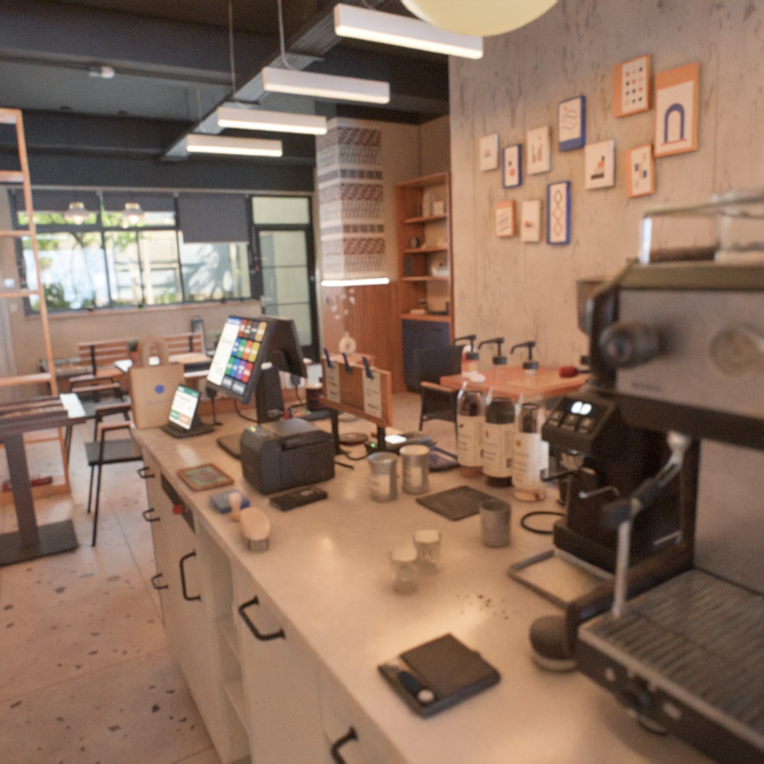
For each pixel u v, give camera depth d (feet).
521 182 12.386
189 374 7.038
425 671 2.393
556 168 11.575
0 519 11.907
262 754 4.063
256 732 4.120
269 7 13.605
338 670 2.509
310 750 3.167
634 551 3.057
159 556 6.913
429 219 20.692
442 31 9.276
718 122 8.832
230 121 13.455
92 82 18.114
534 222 12.096
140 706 6.504
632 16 9.772
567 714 2.200
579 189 11.177
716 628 2.136
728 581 2.300
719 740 1.630
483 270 13.772
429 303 22.491
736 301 1.610
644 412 1.932
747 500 2.186
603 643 1.964
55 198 23.438
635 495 1.943
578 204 11.243
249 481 4.748
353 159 20.502
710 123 8.936
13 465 10.259
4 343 23.528
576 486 3.311
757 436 1.633
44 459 15.913
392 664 2.438
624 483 3.045
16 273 22.992
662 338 1.815
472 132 13.474
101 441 10.356
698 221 9.308
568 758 1.999
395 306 22.083
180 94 19.830
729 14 8.472
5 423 9.471
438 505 4.181
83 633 7.914
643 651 2.032
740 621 2.026
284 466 4.573
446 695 2.253
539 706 2.249
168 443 6.093
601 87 10.470
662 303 1.800
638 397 1.920
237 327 5.806
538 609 2.892
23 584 9.269
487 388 10.709
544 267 12.177
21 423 9.462
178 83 15.346
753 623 2.007
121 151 23.119
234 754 5.297
